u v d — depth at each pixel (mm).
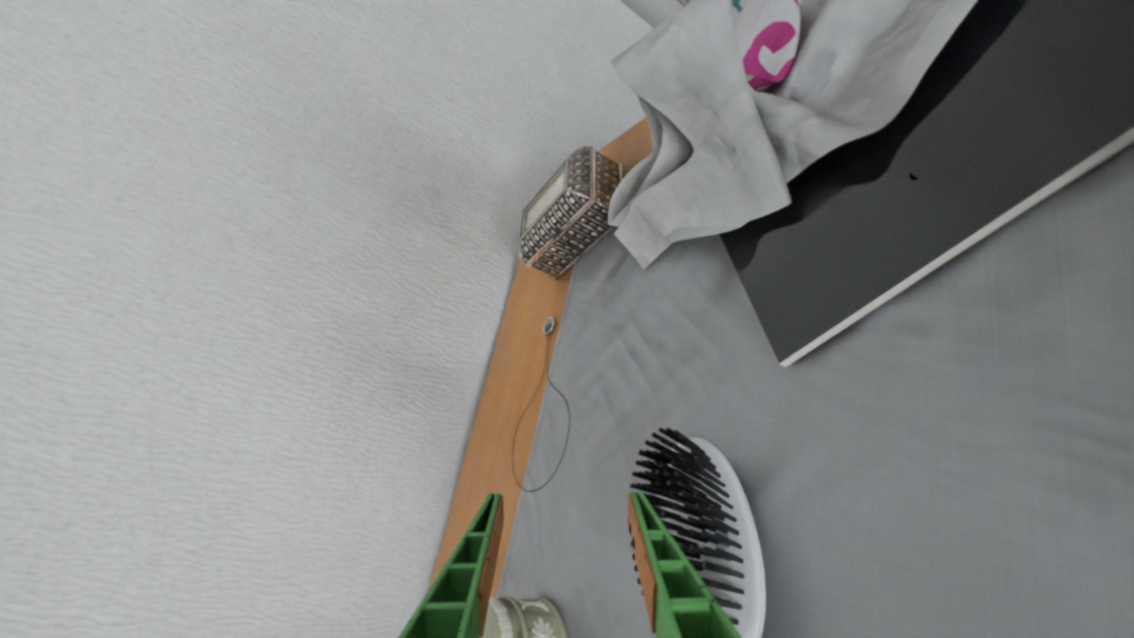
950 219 220
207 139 549
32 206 465
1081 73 198
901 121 259
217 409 520
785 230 300
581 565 362
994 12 238
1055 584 162
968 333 207
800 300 272
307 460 558
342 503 571
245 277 550
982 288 208
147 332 498
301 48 617
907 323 229
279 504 538
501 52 782
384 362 619
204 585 494
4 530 427
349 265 612
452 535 569
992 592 174
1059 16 213
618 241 479
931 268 223
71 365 464
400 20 696
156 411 493
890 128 263
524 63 803
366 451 593
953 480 194
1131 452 158
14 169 462
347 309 604
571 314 509
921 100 254
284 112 596
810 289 269
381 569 584
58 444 452
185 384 508
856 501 221
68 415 459
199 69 555
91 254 483
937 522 194
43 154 474
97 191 492
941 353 213
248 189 564
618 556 333
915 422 212
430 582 575
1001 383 192
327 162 615
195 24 559
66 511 449
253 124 576
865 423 229
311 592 542
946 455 199
